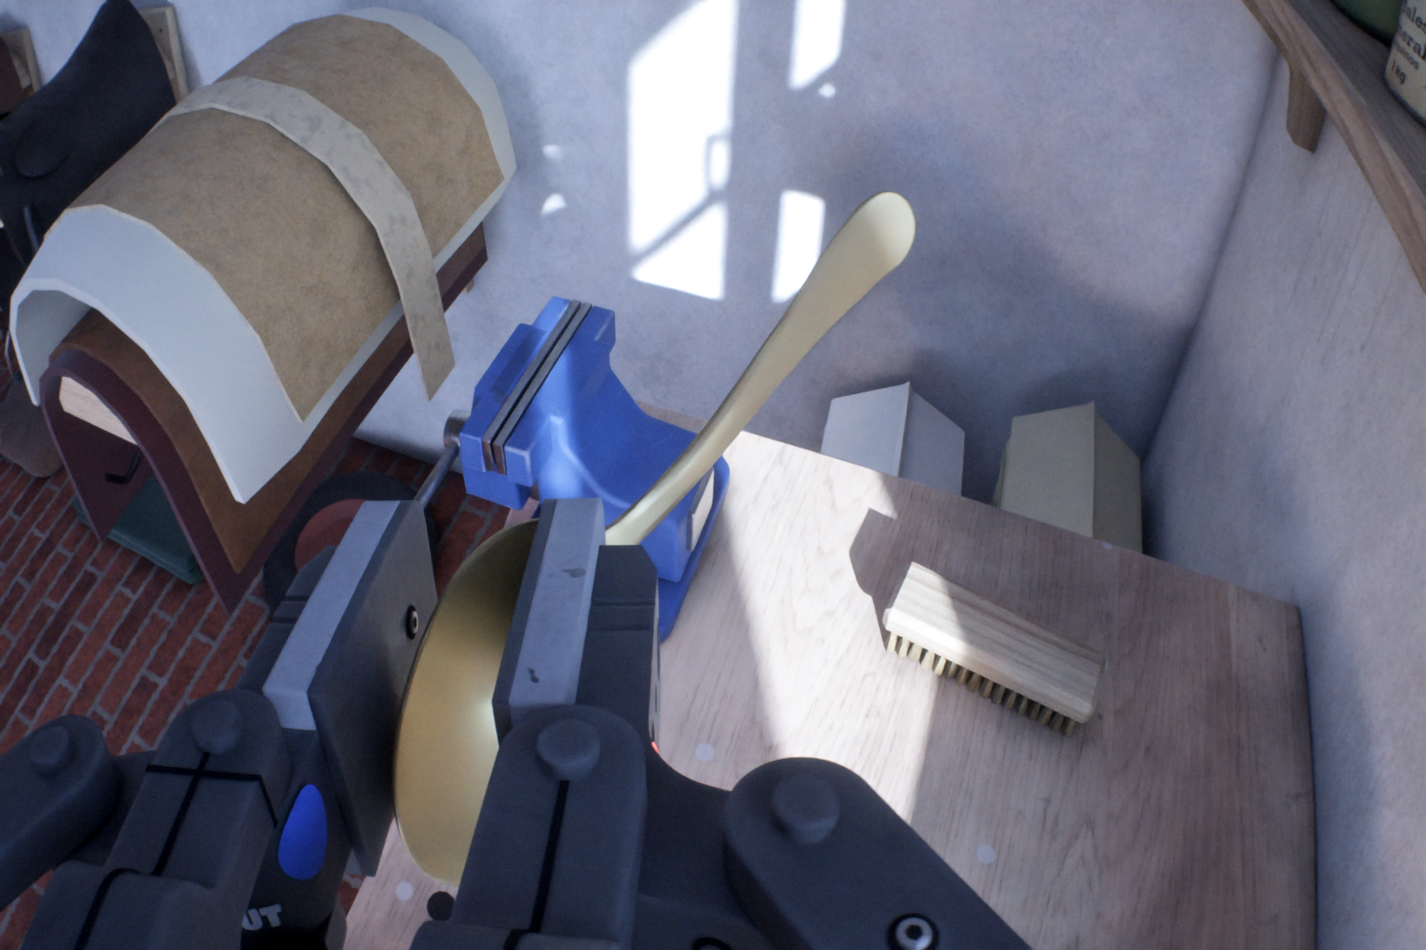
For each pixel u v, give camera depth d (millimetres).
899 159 1194
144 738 1476
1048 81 1045
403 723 92
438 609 98
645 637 92
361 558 96
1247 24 880
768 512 712
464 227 1189
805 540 695
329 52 1051
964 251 1247
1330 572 621
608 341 657
